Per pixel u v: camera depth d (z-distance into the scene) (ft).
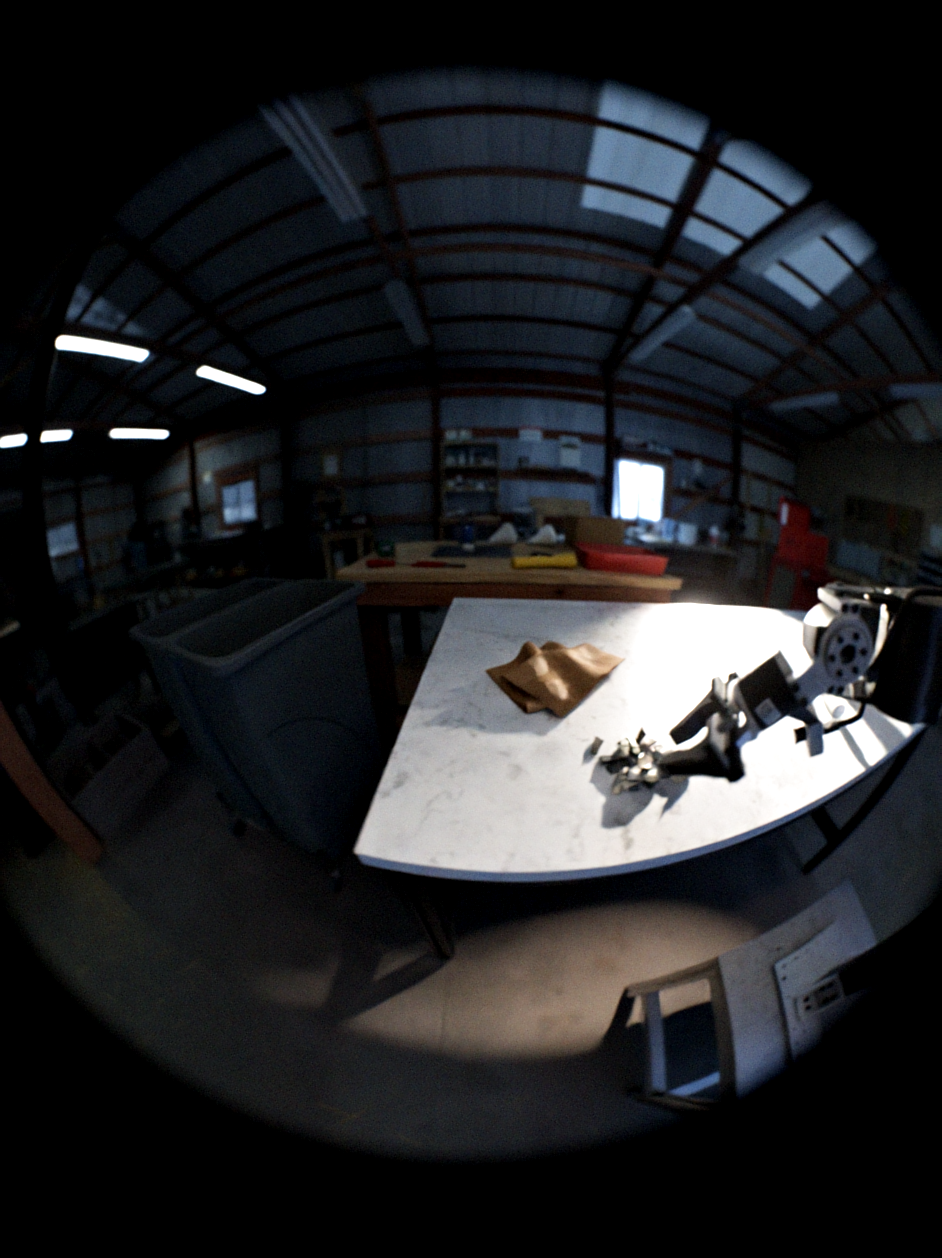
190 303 4.095
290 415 12.218
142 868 1.552
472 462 12.642
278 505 14.159
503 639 2.023
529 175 2.141
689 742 1.026
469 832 0.777
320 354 9.896
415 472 13.202
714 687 0.795
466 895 2.366
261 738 1.627
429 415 12.281
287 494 12.081
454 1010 1.168
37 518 1.703
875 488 4.977
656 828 0.703
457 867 0.666
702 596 11.931
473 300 7.636
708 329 6.324
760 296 3.398
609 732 1.156
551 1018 1.017
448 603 3.437
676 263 3.920
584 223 3.583
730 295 4.155
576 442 12.152
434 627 8.967
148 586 16.052
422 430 12.453
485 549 4.616
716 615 2.384
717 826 0.638
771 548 12.432
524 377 11.105
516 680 1.438
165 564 9.156
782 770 0.735
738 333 5.615
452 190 2.851
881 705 0.257
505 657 1.796
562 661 1.568
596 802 0.843
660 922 1.704
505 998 1.274
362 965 1.526
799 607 6.738
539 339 9.614
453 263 5.827
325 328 8.328
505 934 1.926
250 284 4.780
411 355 10.779
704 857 0.691
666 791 0.828
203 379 8.899
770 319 4.079
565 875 0.652
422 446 12.851
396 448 12.932
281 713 1.794
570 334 9.015
